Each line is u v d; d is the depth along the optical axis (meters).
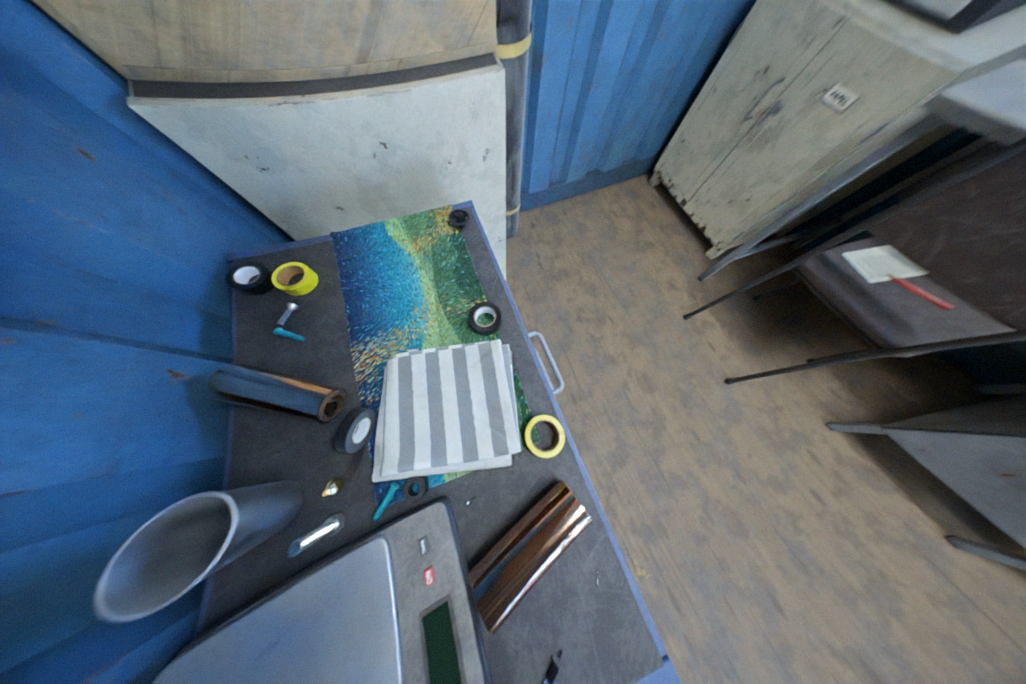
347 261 0.450
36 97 0.388
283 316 0.403
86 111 0.423
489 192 0.711
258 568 0.304
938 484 1.156
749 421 1.216
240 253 0.453
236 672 0.250
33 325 0.289
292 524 0.316
